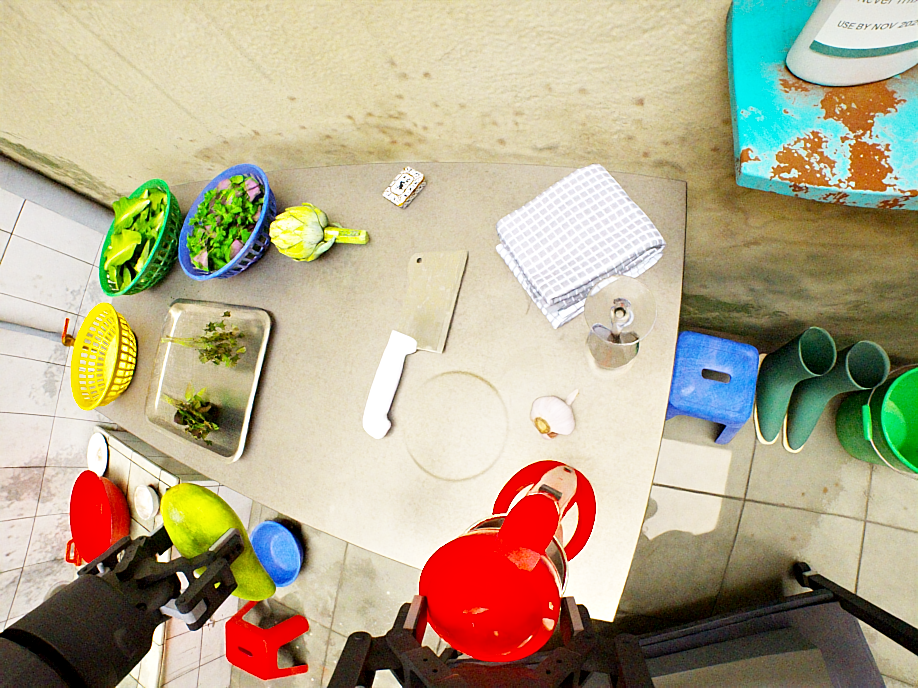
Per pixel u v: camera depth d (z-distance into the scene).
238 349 0.719
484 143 0.615
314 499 0.617
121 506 1.185
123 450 1.289
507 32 0.386
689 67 0.355
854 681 0.700
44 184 0.961
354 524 0.590
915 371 0.738
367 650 0.176
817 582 0.812
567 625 0.199
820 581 0.811
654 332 0.511
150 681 1.084
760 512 1.012
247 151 0.754
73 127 0.697
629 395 0.508
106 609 0.203
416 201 0.657
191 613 0.231
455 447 0.566
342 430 0.623
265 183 0.671
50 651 0.177
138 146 0.757
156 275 0.807
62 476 1.264
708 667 0.725
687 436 1.132
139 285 0.803
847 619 0.724
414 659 0.164
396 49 0.444
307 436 0.640
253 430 0.677
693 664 0.754
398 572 1.324
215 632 1.370
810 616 0.748
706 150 0.474
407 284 0.633
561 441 0.524
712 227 0.651
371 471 0.597
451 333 0.597
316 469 0.625
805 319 0.858
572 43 0.378
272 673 1.206
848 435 0.900
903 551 0.859
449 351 0.593
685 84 0.380
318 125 0.640
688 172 0.534
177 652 1.185
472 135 0.601
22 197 0.946
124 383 0.786
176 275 0.827
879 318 0.717
